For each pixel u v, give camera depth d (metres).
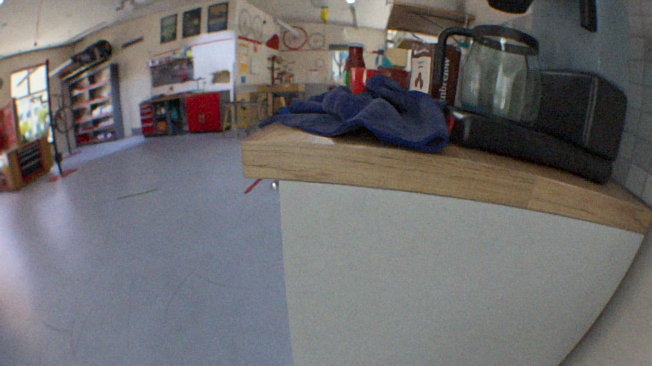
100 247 1.532
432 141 0.241
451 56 0.415
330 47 6.915
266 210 2.122
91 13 2.549
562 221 0.242
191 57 4.549
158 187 2.517
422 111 0.304
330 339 0.383
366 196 0.262
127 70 4.781
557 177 0.234
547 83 0.294
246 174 0.265
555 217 0.241
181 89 5.065
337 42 6.825
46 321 0.867
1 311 0.740
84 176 3.010
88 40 4.156
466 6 0.946
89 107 4.980
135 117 5.473
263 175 0.264
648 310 0.197
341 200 0.268
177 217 1.968
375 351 0.388
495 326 0.337
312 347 0.400
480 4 0.790
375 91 0.350
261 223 1.942
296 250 0.306
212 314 1.179
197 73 4.859
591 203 0.223
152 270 1.398
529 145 0.252
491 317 0.328
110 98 5.129
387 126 0.239
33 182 3.043
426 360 0.390
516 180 0.230
